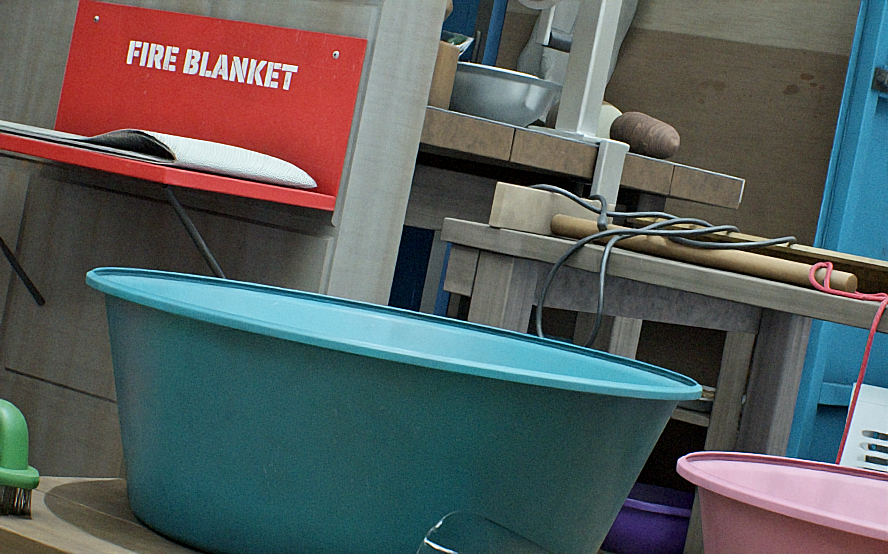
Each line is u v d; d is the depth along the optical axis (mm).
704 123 5053
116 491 1979
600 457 1771
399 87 2343
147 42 2484
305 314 2117
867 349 2031
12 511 1780
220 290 2071
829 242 4310
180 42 2454
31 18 2610
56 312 2536
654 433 1839
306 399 1683
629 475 1835
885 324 2040
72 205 2536
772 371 2755
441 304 5433
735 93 5013
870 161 4404
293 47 2356
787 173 4916
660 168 2764
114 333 1815
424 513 1710
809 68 4910
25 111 2598
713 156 5031
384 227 2360
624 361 2063
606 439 1766
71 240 2532
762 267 2198
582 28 2688
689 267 2168
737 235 2289
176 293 2024
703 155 5046
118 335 1805
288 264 2339
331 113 2316
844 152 4310
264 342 1682
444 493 1708
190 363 1721
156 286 1999
